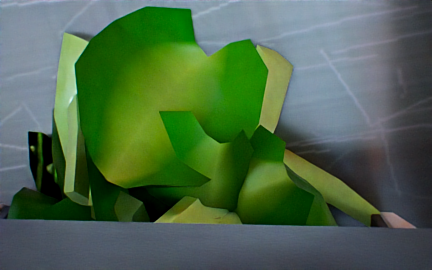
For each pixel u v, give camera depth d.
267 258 0.103
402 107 0.230
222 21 0.222
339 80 0.228
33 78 0.228
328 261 0.103
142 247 0.106
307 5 0.220
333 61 0.226
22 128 0.233
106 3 0.220
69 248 0.105
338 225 0.243
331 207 0.241
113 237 0.109
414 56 0.225
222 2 0.220
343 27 0.222
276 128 0.232
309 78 0.227
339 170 0.237
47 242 0.107
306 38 0.224
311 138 0.233
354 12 0.221
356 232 0.114
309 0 0.220
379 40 0.224
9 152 0.235
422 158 0.235
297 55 0.225
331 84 0.228
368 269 0.101
